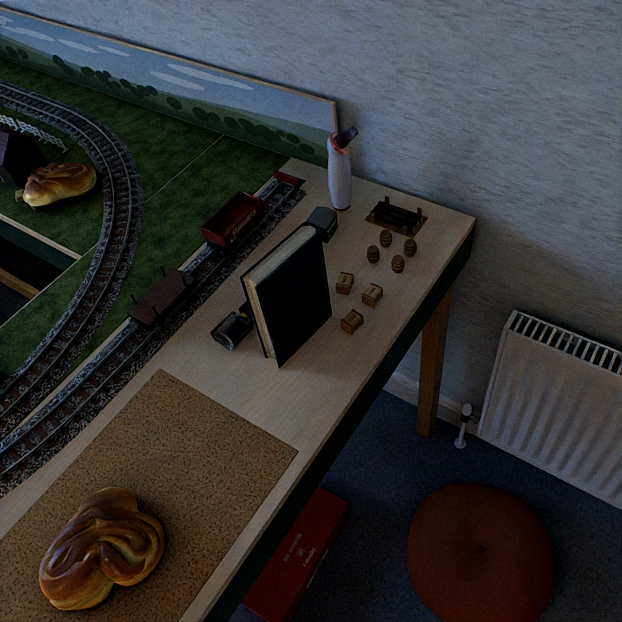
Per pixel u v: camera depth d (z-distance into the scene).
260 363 0.931
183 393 0.909
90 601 0.714
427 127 1.029
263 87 1.150
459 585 1.374
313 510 1.525
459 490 1.526
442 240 1.060
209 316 1.002
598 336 1.156
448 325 1.419
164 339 0.977
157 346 0.969
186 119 1.376
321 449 0.850
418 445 1.714
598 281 1.057
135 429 0.878
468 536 1.447
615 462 1.275
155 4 1.200
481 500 1.495
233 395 0.899
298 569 1.437
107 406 0.909
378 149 1.134
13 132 1.261
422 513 1.504
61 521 0.799
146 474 0.830
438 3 0.856
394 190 1.157
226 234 1.028
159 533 0.763
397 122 1.059
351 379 0.896
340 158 1.032
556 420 1.299
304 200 1.165
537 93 0.868
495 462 1.659
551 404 1.257
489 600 1.351
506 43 0.841
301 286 0.852
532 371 1.211
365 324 0.958
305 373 0.911
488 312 1.297
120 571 0.709
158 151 1.317
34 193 1.176
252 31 1.101
